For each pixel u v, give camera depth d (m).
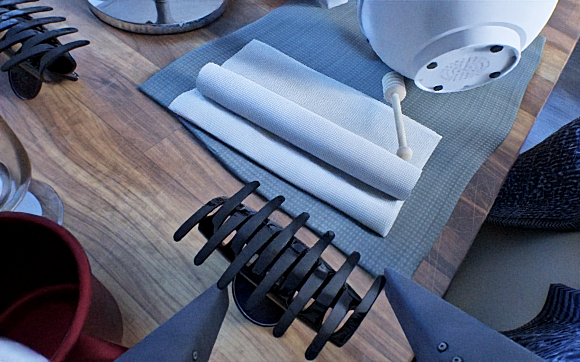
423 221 0.277
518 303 0.384
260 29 0.387
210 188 0.272
